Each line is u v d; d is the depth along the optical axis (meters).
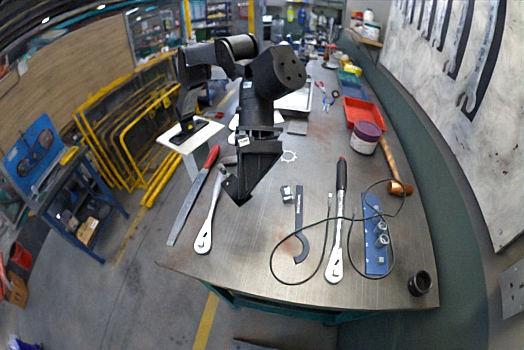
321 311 0.916
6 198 0.967
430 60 0.438
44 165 0.760
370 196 0.527
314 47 1.977
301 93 0.966
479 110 0.257
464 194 0.333
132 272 1.183
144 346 0.851
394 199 0.527
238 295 0.975
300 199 0.520
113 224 1.434
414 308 0.323
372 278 0.378
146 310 1.020
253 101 0.302
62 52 0.690
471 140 0.297
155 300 1.077
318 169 0.601
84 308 0.904
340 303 0.353
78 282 1.029
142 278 1.166
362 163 0.625
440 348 0.244
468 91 0.263
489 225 0.222
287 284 0.380
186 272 0.393
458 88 0.299
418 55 0.510
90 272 1.114
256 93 0.301
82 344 0.701
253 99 0.302
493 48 0.150
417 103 0.588
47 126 0.723
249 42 0.282
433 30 0.372
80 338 0.727
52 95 0.769
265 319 1.057
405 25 0.558
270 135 0.325
